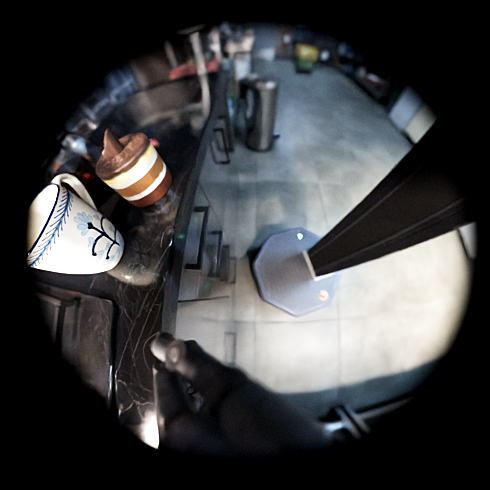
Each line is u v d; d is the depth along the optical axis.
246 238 1.122
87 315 0.139
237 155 1.444
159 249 0.176
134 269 0.168
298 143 1.498
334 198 1.227
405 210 0.223
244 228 1.151
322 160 1.397
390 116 1.817
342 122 1.695
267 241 0.846
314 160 1.396
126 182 0.150
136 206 0.202
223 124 0.540
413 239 0.220
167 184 0.203
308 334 0.878
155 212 0.196
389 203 0.256
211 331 0.432
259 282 0.772
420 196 0.186
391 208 0.254
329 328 0.882
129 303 0.153
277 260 0.805
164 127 0.281
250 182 1.307
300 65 2.404
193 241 0.323
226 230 0.684
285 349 0.852
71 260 0.102
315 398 0.723
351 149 1.473
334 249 0.520
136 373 0.124
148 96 0.458
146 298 0.155
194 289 0.324
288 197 1.238
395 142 1.578
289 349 0.851
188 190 0.220
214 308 0.477
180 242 0.201
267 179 1.313
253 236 1.125
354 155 1.435
